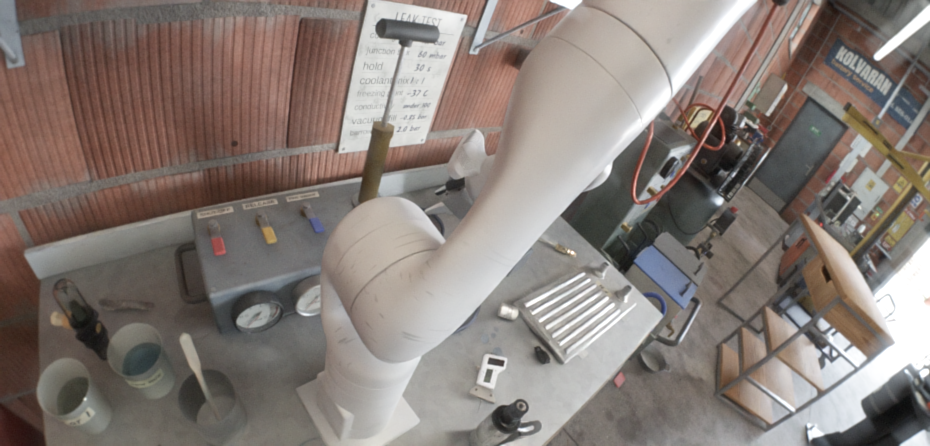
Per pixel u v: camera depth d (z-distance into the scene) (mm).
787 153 5324
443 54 683
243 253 452
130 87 358
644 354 1930
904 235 3843
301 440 394
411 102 718
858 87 4043
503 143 218
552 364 625
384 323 219
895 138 3748
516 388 565
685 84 1737
